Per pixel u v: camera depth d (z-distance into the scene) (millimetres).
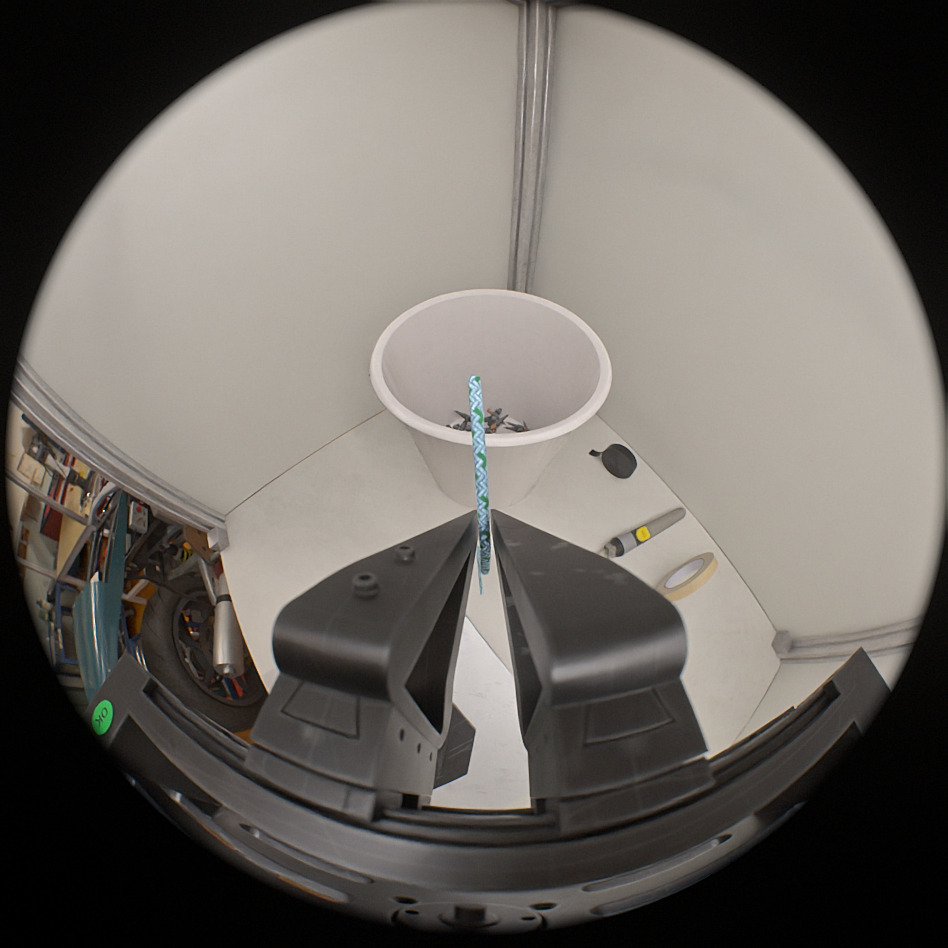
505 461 284
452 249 382
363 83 95
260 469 456
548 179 299
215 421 323
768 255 139
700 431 366
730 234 163
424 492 488
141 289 120
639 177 199
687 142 113
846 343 101
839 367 121
